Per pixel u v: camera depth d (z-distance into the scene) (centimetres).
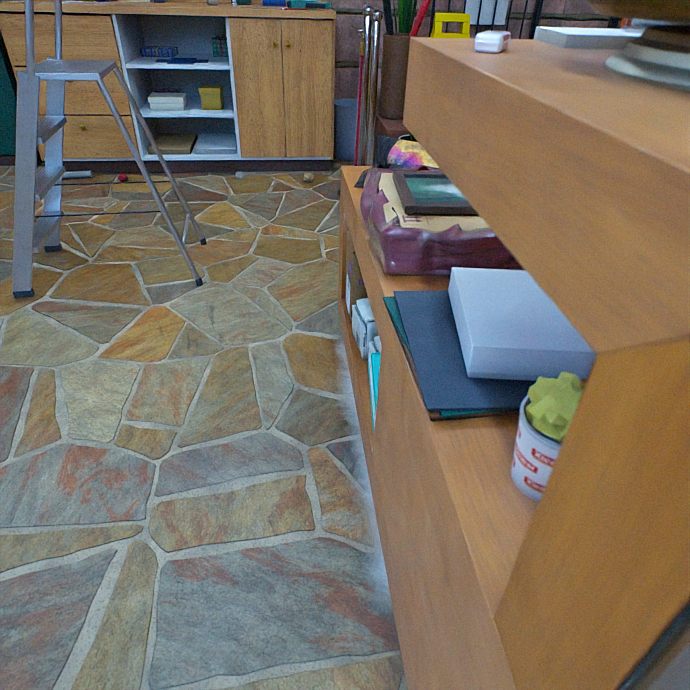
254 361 171.9
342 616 104.3
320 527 121.2
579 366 67.7
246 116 309.3
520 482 56.5
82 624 101.7
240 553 115.0
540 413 50.4
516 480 57.2
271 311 197.6
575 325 30.2
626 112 30.4
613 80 40.4
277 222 268.3
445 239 90.7
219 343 180.1
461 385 68.8
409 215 98.9
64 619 102.4
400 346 79.2
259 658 97.5
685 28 40.4
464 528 52.9
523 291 78.6
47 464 134.1
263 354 175.1
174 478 131.5
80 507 123.6
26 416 148.2
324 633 101.5
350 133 348.1
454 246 91.4
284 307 200.2
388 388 90.8
